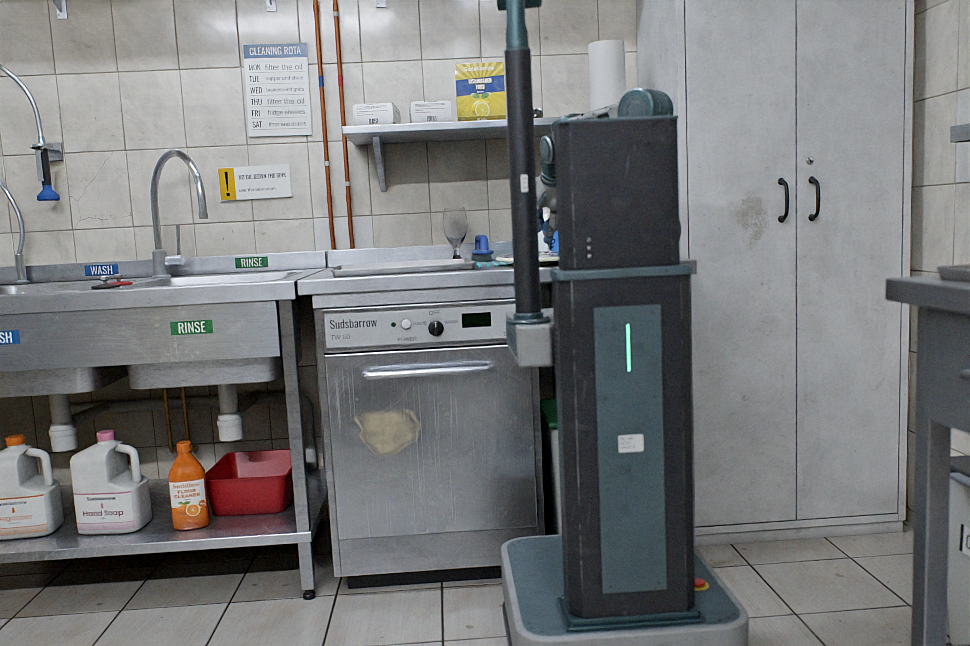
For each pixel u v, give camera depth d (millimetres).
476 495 2230
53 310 2096
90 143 2672
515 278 1592
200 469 2290
